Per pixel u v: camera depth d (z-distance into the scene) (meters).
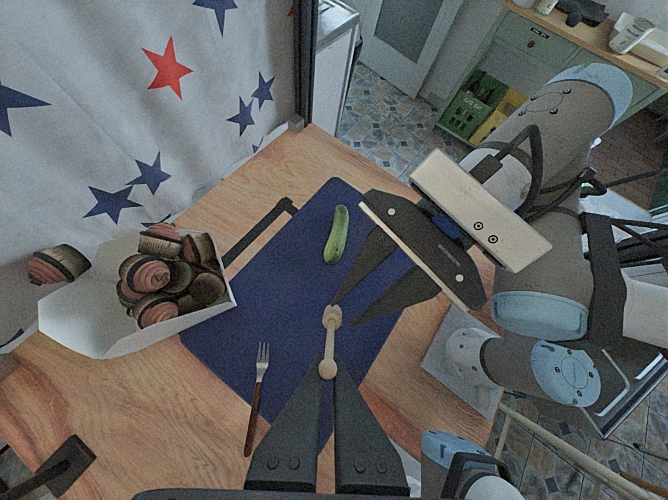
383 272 0.564
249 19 0.431
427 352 0.504
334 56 1.059
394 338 0.514
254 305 0.499
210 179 0.587
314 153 0.680
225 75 0.443
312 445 0.101
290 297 0.515
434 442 0.302
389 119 1.964
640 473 1.207
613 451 1.230
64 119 0.299
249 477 0.088
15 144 0.287
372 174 0.677
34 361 0.421
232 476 0.397
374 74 2.165
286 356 0.471
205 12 0.354
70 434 0.391
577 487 1.150
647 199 1.989
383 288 0.549
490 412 0.472
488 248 0.136
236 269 0.527
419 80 1.937
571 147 0.167
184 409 0.422
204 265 0.462
